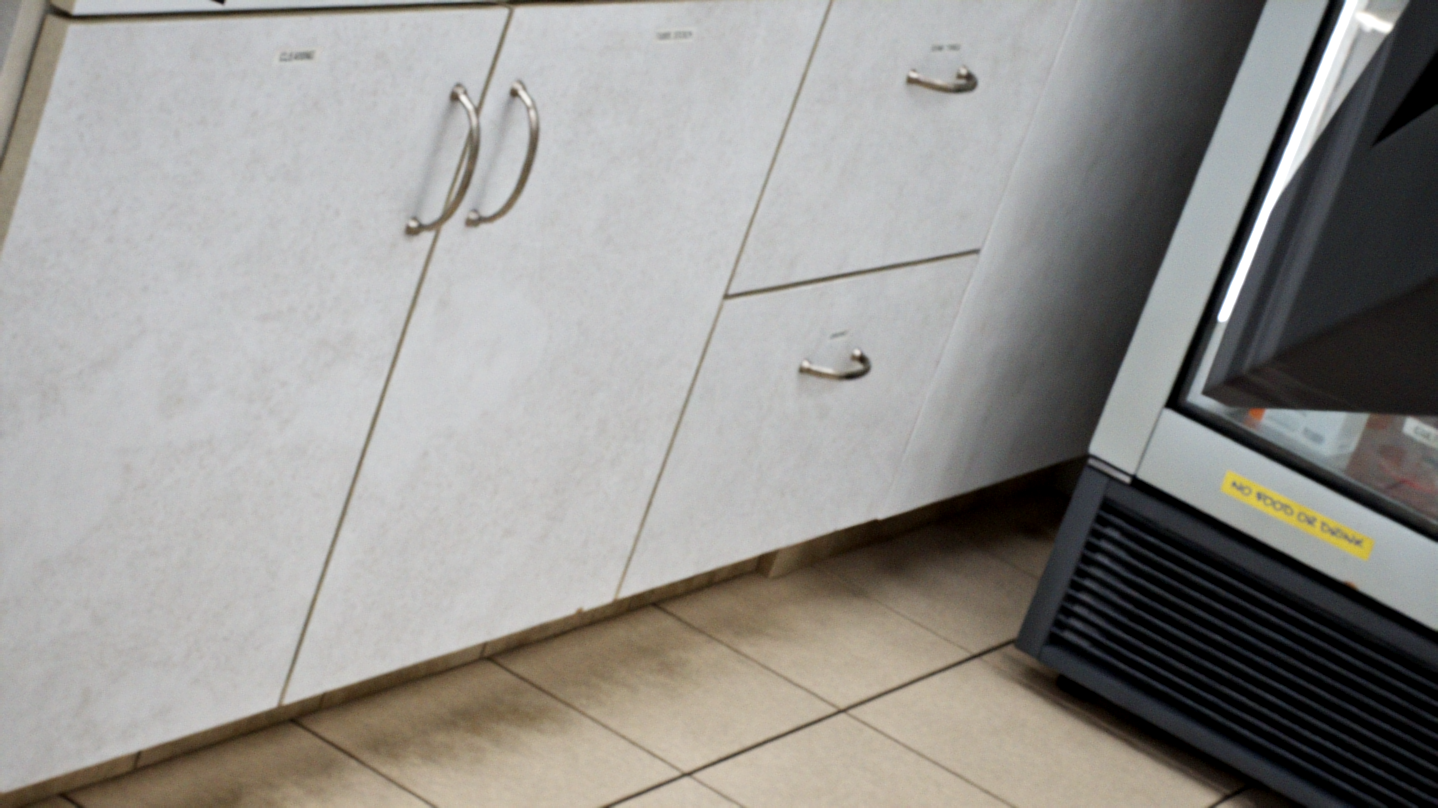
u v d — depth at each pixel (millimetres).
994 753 3518
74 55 2212
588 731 3241
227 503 2596
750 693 3449
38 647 2471
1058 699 3714
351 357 2652
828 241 3272
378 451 2747
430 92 2581
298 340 2579
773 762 3317
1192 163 3999
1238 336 167
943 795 3380
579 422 3012
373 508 2780
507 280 2799
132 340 2402
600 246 2904
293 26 2398
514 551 3016
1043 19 3464
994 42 3390
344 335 2629
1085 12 3545
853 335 3415
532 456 2967
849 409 3487
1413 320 140
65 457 2396
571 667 3362
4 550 2385
